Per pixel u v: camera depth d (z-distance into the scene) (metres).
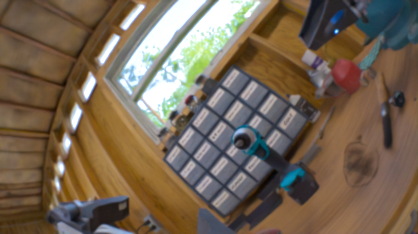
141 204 0.847
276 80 0.780
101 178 1.108
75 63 1.462
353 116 0.256
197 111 0.615
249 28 0.764
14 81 0.739
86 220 0.081
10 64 0.605
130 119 0.937
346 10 0.100
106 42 1.281
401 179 0.065
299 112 0.501
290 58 0.682
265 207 0.366
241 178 0.535
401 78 0.116
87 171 1.104
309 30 0.153
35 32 0.724
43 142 1.435
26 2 0.424
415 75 0.078
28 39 0.678
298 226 0.195
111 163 0.960
